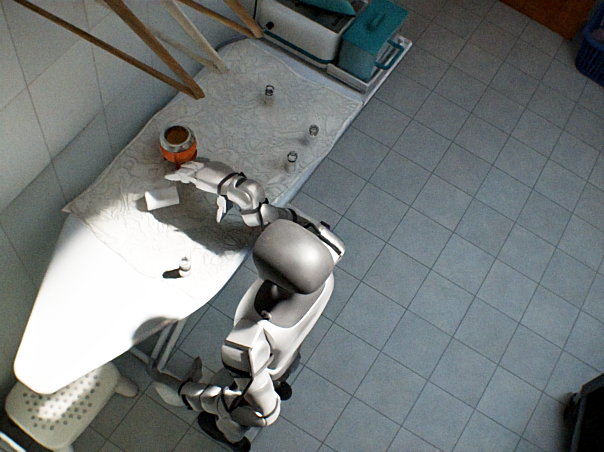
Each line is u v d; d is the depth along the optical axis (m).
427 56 3.228
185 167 1.586
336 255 1.445
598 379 2.273
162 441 2.281
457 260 2.736
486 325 2.619
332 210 2.776
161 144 1.658
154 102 2.043
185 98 1.842
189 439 2.295
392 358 2.515
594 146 3.101
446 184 2.899
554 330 2.640
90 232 1.630
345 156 2.904
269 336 1.343
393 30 1.882
